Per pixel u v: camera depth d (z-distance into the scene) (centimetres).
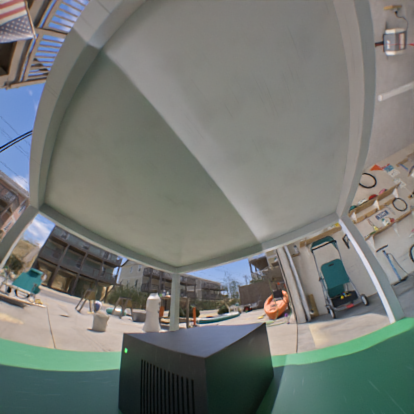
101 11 6.1
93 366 20.1
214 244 69.2
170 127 26.6
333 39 11.0
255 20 11.5
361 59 10.3
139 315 294.7
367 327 46.5
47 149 21.5
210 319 340.0
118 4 6.2
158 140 28.5
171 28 12.4
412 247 85.0
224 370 12.6
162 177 36.5
